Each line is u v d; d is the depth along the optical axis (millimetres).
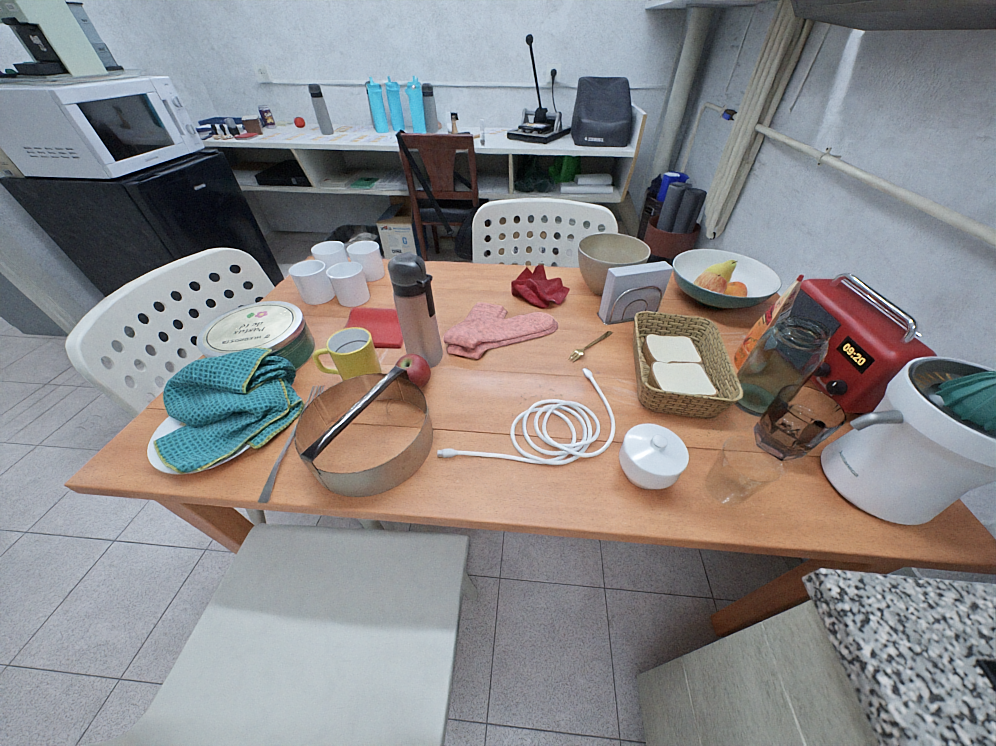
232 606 680
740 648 486
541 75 2085
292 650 638
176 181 1432
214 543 1196
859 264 969
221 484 552
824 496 541
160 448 571
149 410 659
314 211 2771
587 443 594
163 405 668
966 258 730
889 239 891
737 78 1646
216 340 683
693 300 940
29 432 1524
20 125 1200
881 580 314
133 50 1862
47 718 890
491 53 2036
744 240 1511
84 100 1197
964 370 467
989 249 694
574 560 1161
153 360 768
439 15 1945
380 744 544
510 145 1919
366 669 618
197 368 602
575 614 1053
